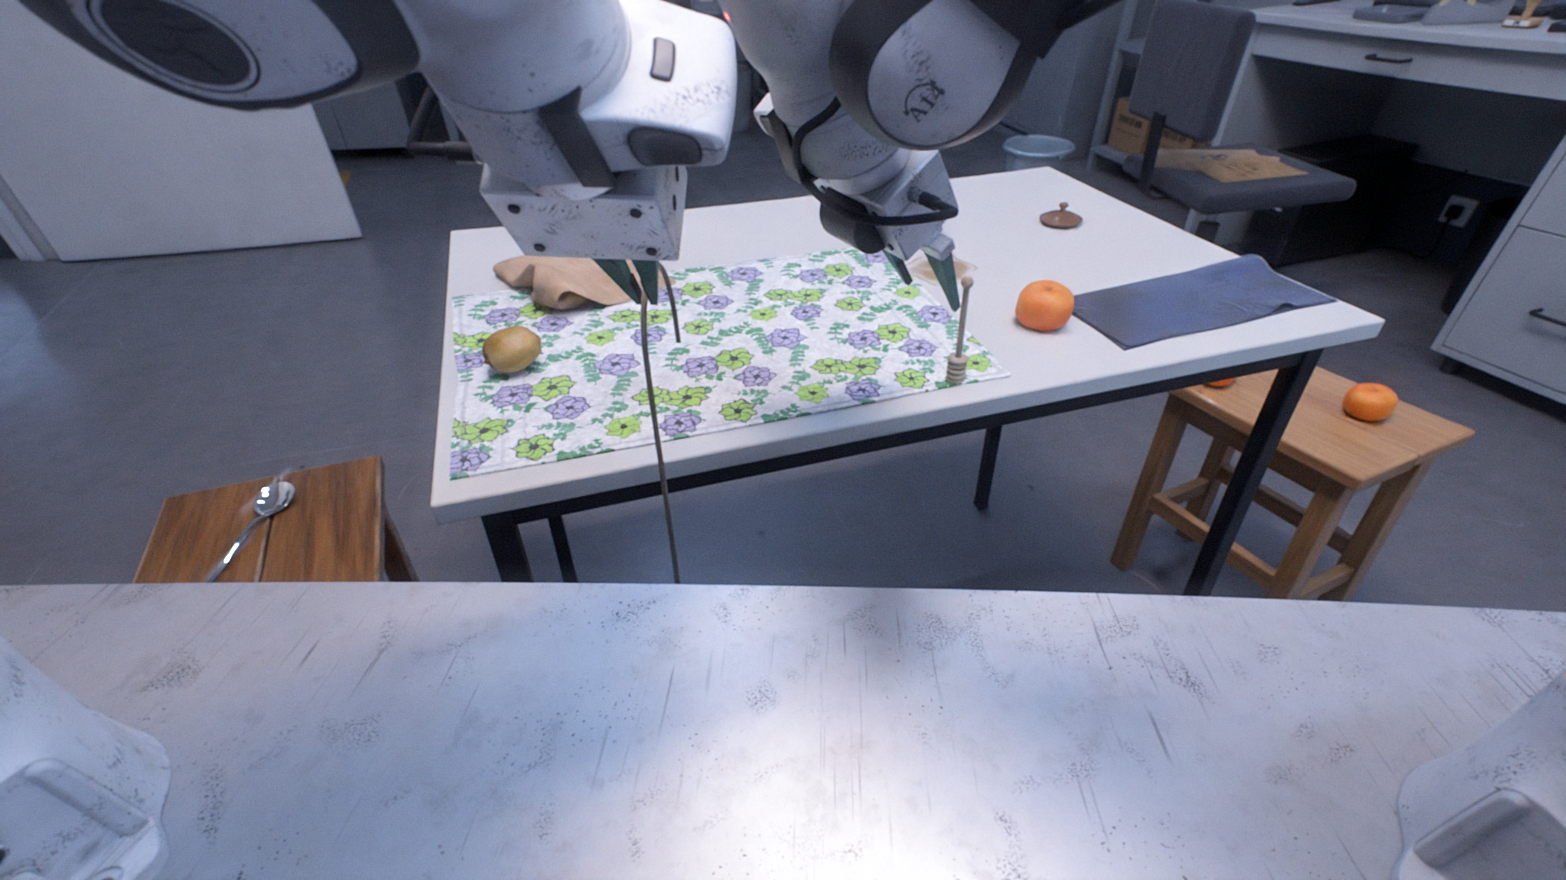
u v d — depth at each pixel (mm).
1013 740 498
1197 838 452
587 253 443
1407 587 1584
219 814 469
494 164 360
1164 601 595
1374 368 2268
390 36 279
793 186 3696
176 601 602
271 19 261
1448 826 421
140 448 1967
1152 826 456
